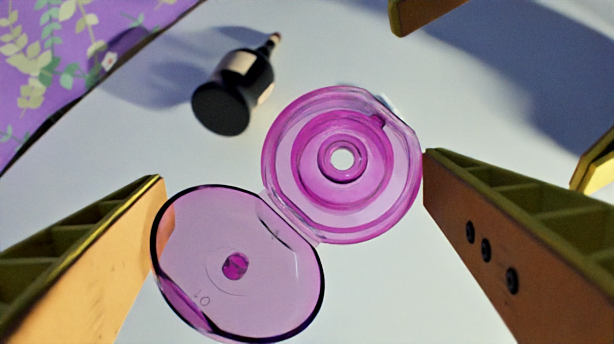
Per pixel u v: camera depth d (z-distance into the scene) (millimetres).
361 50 491
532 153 378
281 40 527
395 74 461
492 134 398
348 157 415
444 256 345
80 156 490
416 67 461
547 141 381
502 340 298
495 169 86
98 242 69
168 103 505
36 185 481
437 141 406
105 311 68
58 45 490
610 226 58
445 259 344
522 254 58
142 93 526
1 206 476
